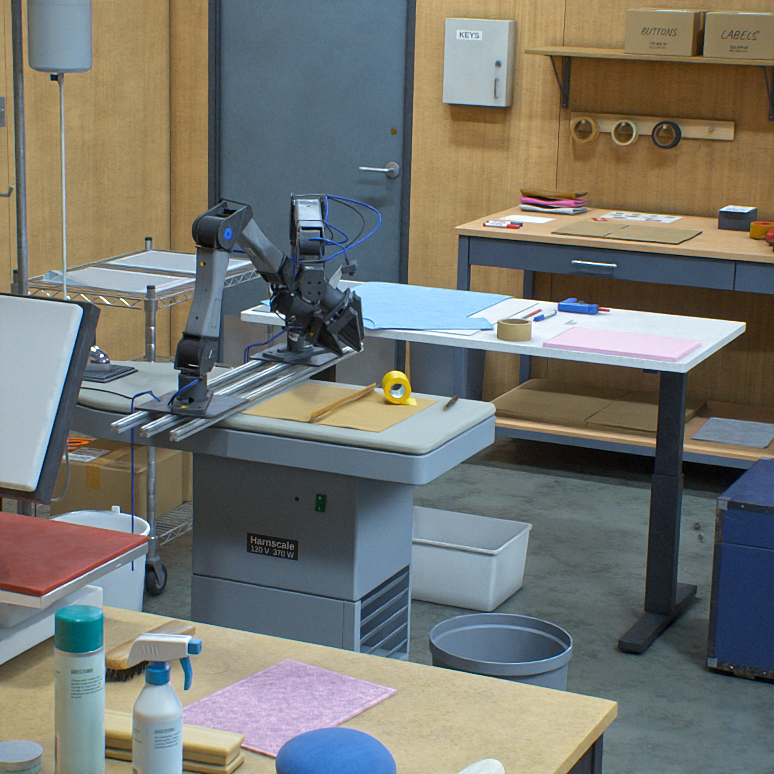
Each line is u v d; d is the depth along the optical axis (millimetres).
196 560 4587
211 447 4432
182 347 4389
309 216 4570
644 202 7910
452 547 5932
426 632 5774
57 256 8022
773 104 7620
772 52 7340
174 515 6828
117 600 5658
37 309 3023
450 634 4559
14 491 2975
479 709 3000
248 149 8615
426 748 2854
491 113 8096
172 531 6039
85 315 3020
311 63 8411
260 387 4700
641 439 7294
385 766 2677
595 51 7655
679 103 7773
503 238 7303
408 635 4755
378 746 2707
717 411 7749
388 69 8274
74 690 2639
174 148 8729
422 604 6009
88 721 2654
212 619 4602
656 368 5398
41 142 7827
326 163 8477
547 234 7268
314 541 4448
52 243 7978
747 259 6949
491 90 7992
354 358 8610
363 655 3205
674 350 5472
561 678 4397
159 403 4407
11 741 2785
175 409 4327
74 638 2624
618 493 7245
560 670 4383
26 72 7682
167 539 6015
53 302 3019
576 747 2876
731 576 5438
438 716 2969
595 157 7955
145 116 8517
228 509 4524
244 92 8567
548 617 5929
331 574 4448
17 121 4866
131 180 8473
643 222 7621
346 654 3207
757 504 5366
